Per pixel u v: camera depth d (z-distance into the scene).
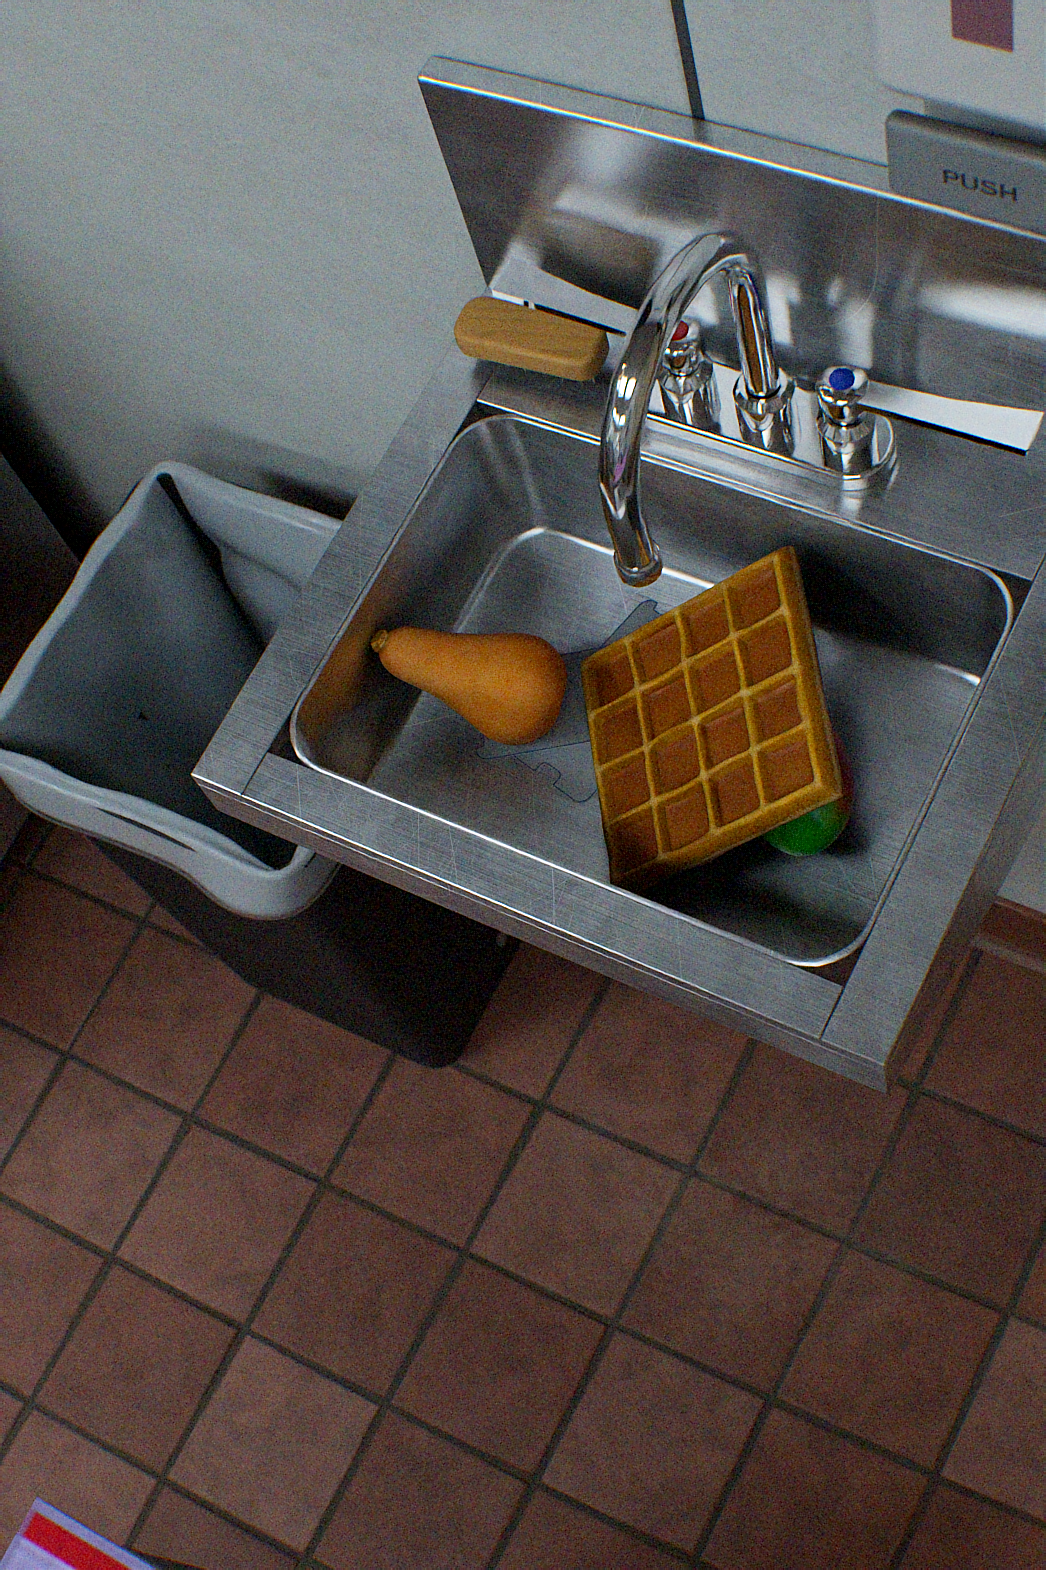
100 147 1.408
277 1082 2.034
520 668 1.239
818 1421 1.789
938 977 1.085
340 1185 1.975
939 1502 1.740
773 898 1.217
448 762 1.300
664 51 1.041
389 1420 1.870
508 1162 1.949
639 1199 1.908
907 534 1.158
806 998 1.056
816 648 1.178
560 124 1.103
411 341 1.449
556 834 1.264
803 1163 1.890
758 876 1.225
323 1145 1.996
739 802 1.176
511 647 1.246
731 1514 1.771
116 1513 1.882
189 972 2.104
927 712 1.247
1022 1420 1.754
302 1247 1.957
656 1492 1.793
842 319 1.140
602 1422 1.829
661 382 1.191
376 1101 2.004
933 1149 1.870
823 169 1.040
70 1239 2.008
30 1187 2.041
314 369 1.560
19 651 1.978
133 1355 1.944
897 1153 1.876
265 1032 2.060
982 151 0.846
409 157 1.242
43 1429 1.931
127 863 1.761
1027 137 0.881
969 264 1.041
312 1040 2.046
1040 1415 1.753
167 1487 1.883
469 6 1.083
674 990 1.096
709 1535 1.770
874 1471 1.761
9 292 1.699
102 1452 1.910
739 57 1.017
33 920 2.168
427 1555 1.810
